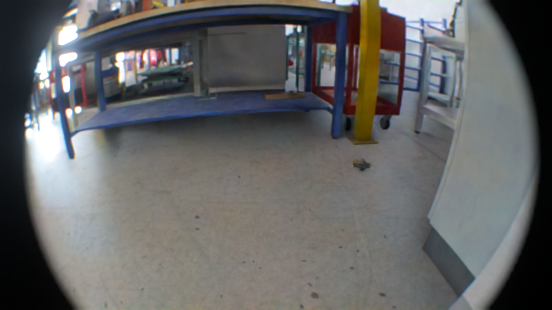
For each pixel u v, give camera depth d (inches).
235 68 79.68
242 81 82.19
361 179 41.96
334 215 33.04
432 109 58.15
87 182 37.43
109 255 22.52
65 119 42.27
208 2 39.35
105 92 77.48
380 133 64.54
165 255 24.73
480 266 14.74
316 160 48.77
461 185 19.30
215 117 76.05
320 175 43.33
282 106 59.96
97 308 14.67
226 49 76.08
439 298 17.67
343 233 29.57
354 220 31.86
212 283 21.96
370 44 47.52
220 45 75.01
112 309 15.47
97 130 68.66
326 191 38.64
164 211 32.49
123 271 20.90
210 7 40.83
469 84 16.81
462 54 57.63
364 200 36.11
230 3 40.43
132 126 70.38
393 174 43.43
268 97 67.02
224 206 34.65
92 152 51.08
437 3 107.78
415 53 137.82
